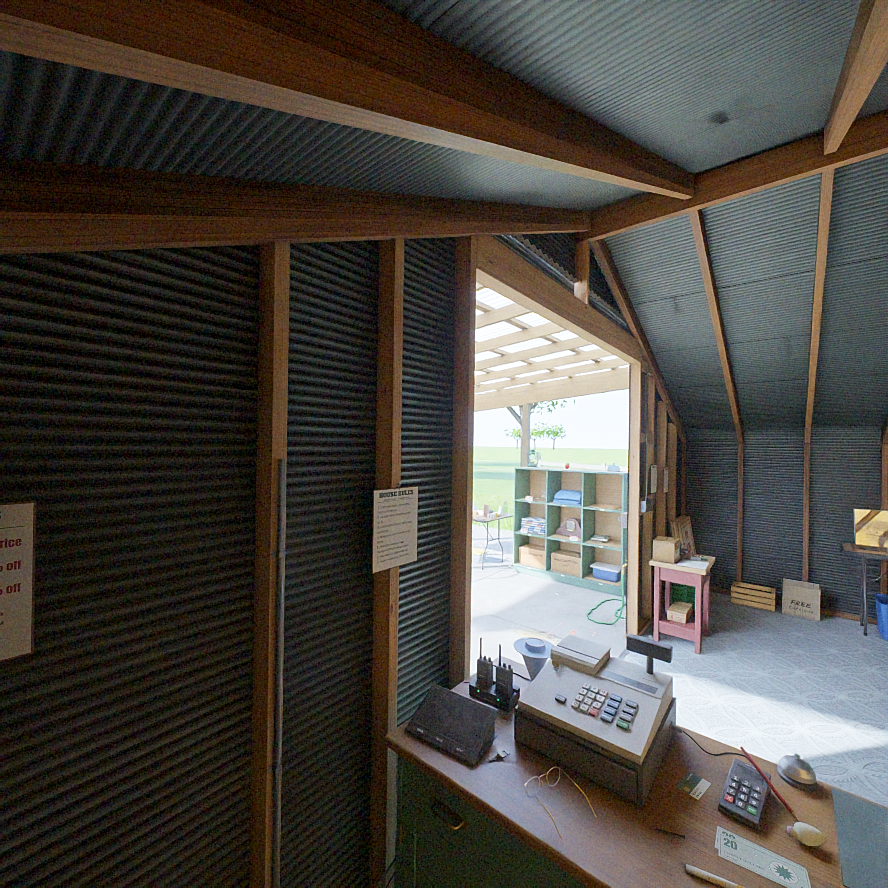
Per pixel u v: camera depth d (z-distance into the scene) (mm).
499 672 1433
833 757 2459
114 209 855
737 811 999
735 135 1800
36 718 861
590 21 761
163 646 1036
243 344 1172
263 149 937
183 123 768
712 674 3342
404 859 1249
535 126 955
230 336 1151
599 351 4525
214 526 1122
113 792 958
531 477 6285
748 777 1078
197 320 1083
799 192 2426
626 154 1470
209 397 1105
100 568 939
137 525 987
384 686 1501
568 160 1099
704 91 1230
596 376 5757
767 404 4481
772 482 4974
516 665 1686
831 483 4641
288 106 527
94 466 929
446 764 1158
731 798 1026
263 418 1177
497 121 836
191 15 412
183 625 1067
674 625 3791
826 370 3750
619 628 4163
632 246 3057
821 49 1133
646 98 1171
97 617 931
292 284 1289
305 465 1327
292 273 1288
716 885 849
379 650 1520
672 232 2875
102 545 937
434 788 1177
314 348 1346
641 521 4331
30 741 852
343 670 1449
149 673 1009
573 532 5654
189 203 962
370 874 1537
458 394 1875
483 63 794
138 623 991
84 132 731
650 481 4294
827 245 2678
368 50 583
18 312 834
